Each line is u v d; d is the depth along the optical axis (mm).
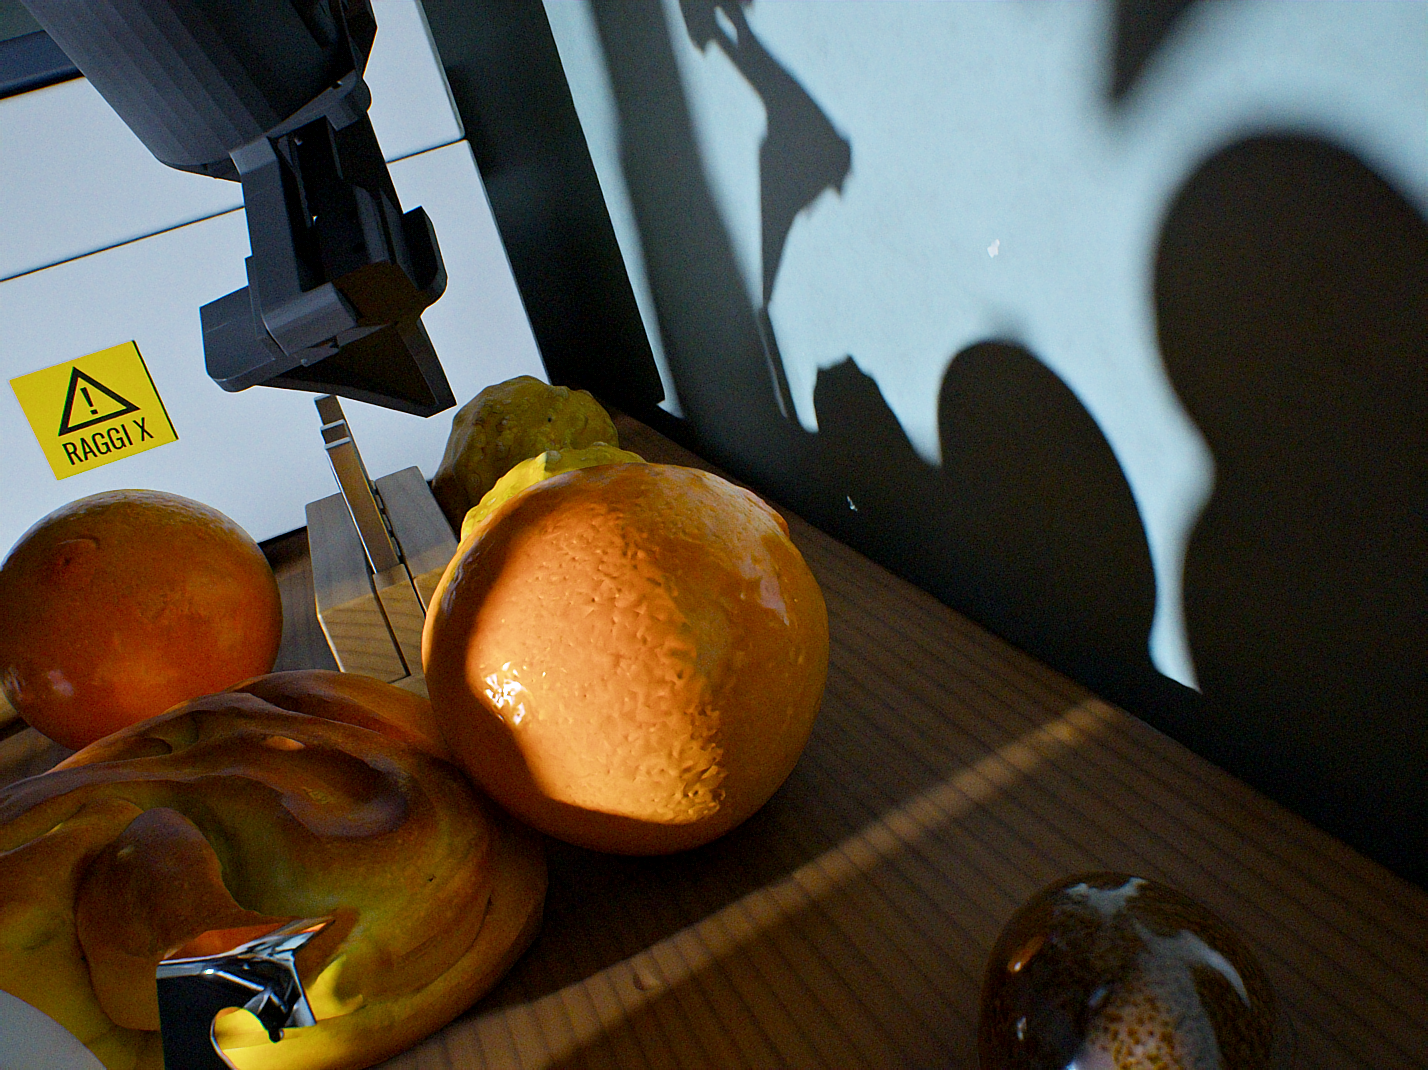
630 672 229
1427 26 164
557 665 230
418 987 225
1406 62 168
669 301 557
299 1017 102
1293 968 193
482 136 841
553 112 629
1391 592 208
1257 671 251
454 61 835
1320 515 217
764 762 244
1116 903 172
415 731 284
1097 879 180
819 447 444
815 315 401
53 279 513
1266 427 221
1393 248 182
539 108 654
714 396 546
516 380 475
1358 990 186
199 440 545
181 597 360
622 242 596
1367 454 201
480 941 237
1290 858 215
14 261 508
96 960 222
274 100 299
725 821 249
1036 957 172
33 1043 155
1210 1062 158
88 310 520
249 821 247
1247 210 206
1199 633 265
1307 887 208
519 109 701
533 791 239
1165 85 213
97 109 504
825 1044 205
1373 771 229
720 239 460
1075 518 295
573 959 244
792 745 250
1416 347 184
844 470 429
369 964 221
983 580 356
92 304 520
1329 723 236
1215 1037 160
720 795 242
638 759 231
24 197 503
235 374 299
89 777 268
